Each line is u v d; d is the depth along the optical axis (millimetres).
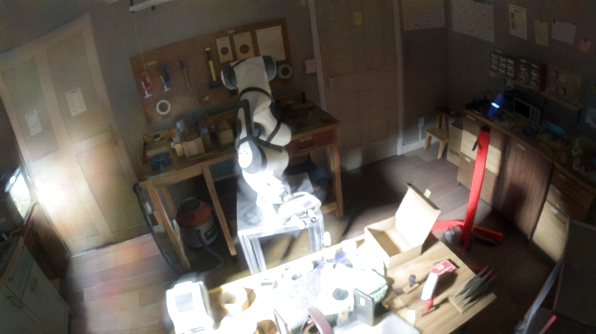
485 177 2503
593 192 1354
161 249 2194
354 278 1152
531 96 2292
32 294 1514
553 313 765
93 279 2443
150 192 2103
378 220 2725
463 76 3112
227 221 2684
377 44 2880
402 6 2770
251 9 2359
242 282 1257
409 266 1206
